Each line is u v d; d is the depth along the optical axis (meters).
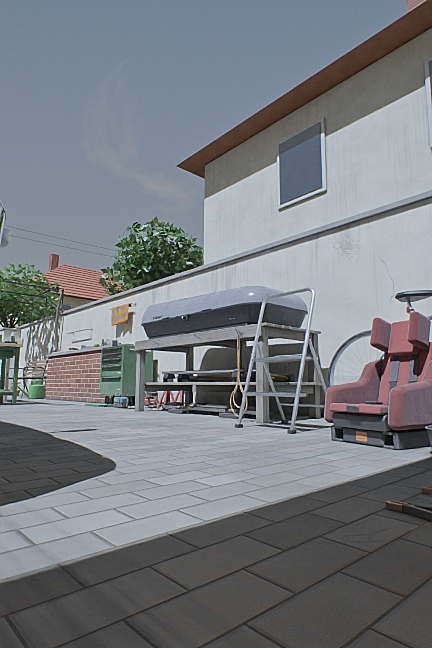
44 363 8.873
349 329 3.500
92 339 7.219
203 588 0.549
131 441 1.978
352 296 3.509
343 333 3.539
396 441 1.748
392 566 0.619
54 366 7.494
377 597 0.528
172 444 1.885
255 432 2.380
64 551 0.669
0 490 1.052
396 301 3.219
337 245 3.670
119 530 0.767
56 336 8.196
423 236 3.113
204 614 0.487
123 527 0.783
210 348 4.828
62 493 1.026
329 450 1.732
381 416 1.794
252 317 3.177
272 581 0.570
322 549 0.682
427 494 1.034
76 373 6.744
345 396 2.093
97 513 0.867
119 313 6.347
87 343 7.356
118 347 5.301
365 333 2.978
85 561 0.631
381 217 3.382
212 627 0.461
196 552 0.667
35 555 0.653
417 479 1.200
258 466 1.381
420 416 1.799
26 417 3.390
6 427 2.593
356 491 1.060
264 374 3.013
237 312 3.242
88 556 0.650
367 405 1.832
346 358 3.494
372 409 1.802
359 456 1.588
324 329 3.686
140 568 0.608
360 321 3.431
